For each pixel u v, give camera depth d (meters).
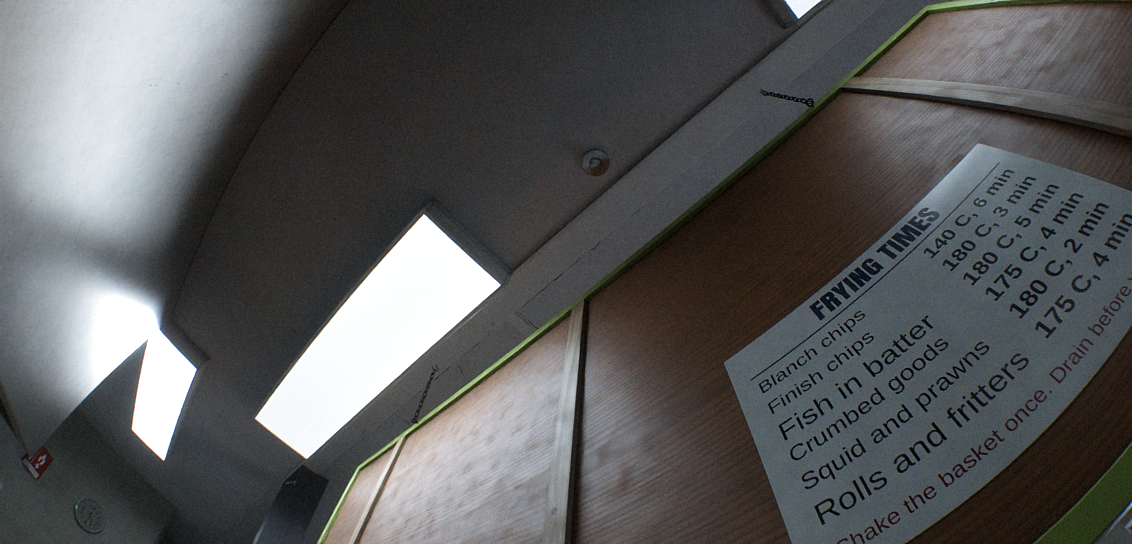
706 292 0.651
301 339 1.188
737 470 0.358
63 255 0.392
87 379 0.631
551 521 0.452
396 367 1.143
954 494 0.197
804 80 1.119
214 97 0.649
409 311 1.077
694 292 0.677
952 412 0.243
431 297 1.065
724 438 0.402
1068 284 0.219
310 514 1.428
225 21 0.518
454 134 0.998
